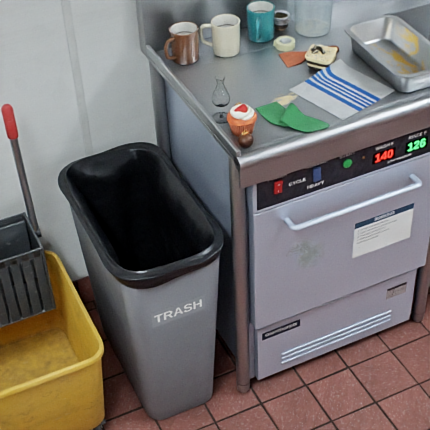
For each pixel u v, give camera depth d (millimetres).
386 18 2627
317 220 2438
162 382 2678
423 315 3043
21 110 2640
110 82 2715
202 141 2571
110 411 2841
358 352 2980
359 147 2383
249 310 2674
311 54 2528
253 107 2423
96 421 2672
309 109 2405
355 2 2838
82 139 2792
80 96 2696
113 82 2720
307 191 2418
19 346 2936
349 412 2802
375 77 2509
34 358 2895
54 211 2907
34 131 2701
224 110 2417
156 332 2520
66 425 2618
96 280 2792
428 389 2855
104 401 2871
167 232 2783
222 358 2984
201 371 2729
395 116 2369
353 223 2583
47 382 2459
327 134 2306
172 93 2683
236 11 2701
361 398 2839
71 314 2784
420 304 3002
